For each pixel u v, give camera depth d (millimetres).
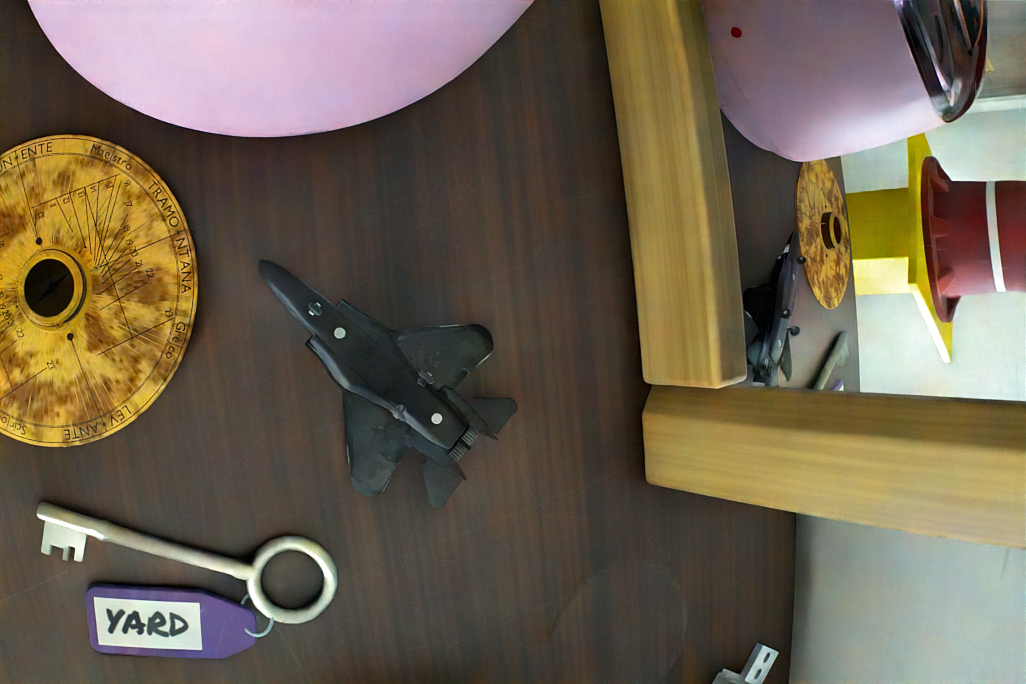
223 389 202
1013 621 210
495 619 240
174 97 156
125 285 187
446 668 234
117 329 186
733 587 284
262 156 203
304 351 211
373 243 218
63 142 176
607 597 258
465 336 223
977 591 228
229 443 203
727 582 282
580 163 245
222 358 201
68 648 182
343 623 219
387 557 224
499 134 233
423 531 228
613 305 253
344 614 219
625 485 258
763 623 293
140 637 188
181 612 193
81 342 182
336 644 218
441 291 227
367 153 216
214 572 202
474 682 238
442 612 232
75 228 179
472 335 224
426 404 213
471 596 236
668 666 272
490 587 239
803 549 325
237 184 200
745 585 287
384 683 225
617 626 261
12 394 173
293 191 207
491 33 172
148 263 189
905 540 265
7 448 174
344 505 218
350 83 159
